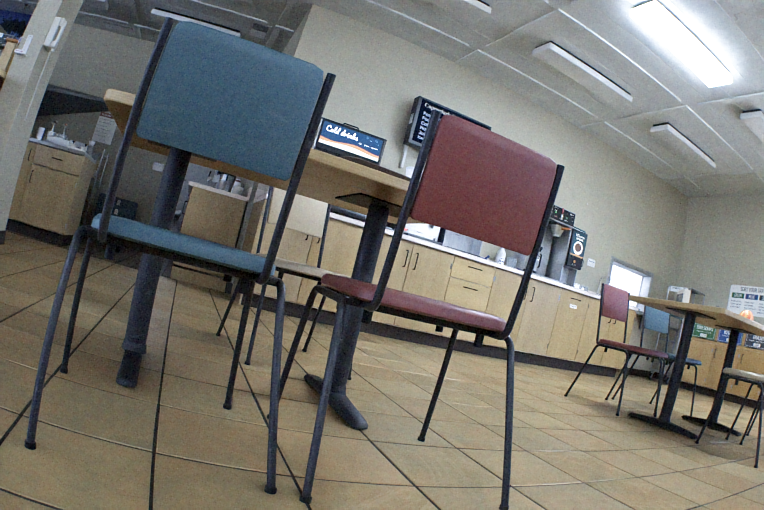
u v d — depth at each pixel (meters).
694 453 1.954
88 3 4.973
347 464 1.175
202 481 0.851
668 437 2.292
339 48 4.820
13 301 1.574
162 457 0.889
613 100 4.779
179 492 0.774
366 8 4.569
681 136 5.039
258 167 0.908
